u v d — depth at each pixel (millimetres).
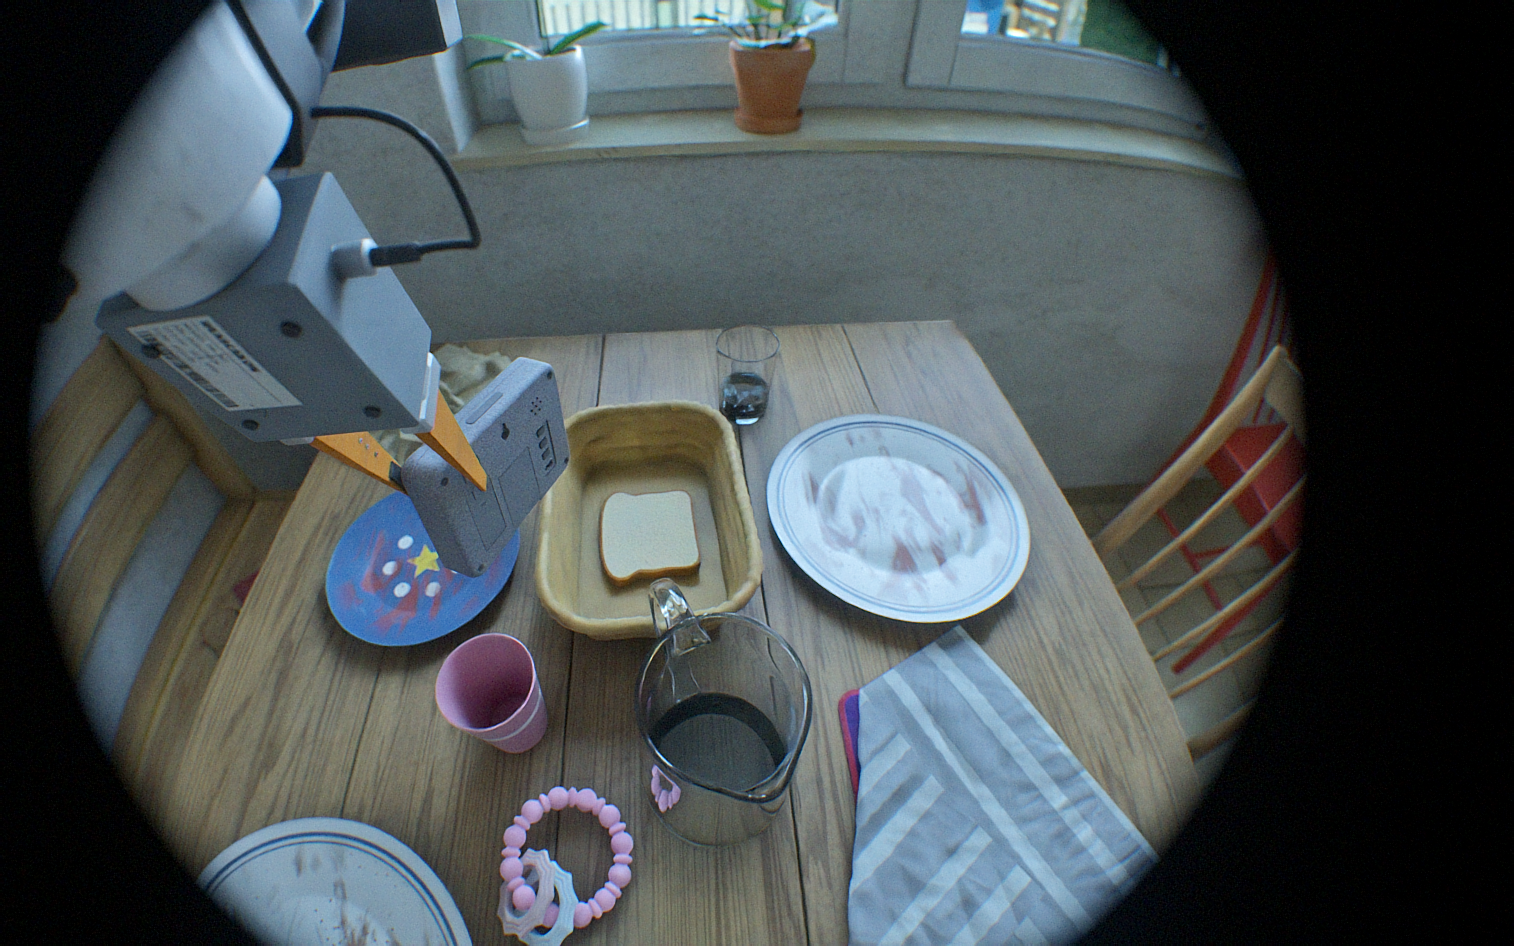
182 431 880
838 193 862
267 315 148
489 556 370
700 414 605
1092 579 518
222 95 102
